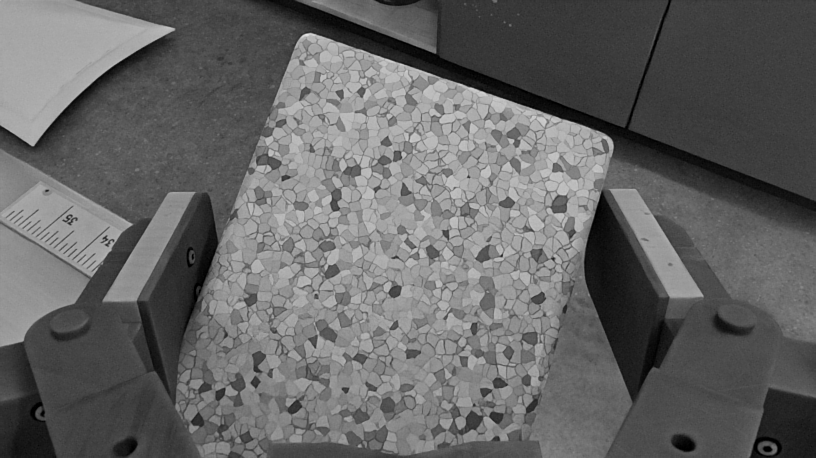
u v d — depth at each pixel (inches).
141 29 71.29
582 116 65.74
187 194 5.07
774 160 54.28
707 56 51.35
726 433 2.79
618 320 4.71
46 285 12.45
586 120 65.81
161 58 72.56
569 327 52.30
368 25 69.51
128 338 3.62
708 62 51.63
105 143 64.76
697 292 4.00
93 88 69.63
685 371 3.38
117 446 2.78
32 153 64.00
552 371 50.05
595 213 5.26
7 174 14.14
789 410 3.59
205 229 5.14
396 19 69.50
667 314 4.03
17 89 64.14
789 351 3.80
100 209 13.55
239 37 74.73
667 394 2.98
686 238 4.80
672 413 2.89
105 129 65.93
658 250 4.39
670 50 52.64
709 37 50.26
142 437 2.79
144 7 78.25
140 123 66.43
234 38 74.62
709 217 58.88
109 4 78.64
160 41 74.36
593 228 5.32
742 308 3.71
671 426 2.82
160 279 4.18
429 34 67.95
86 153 63.96
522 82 62.71
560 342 51.52
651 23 51.96
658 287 4.05
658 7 50.80
